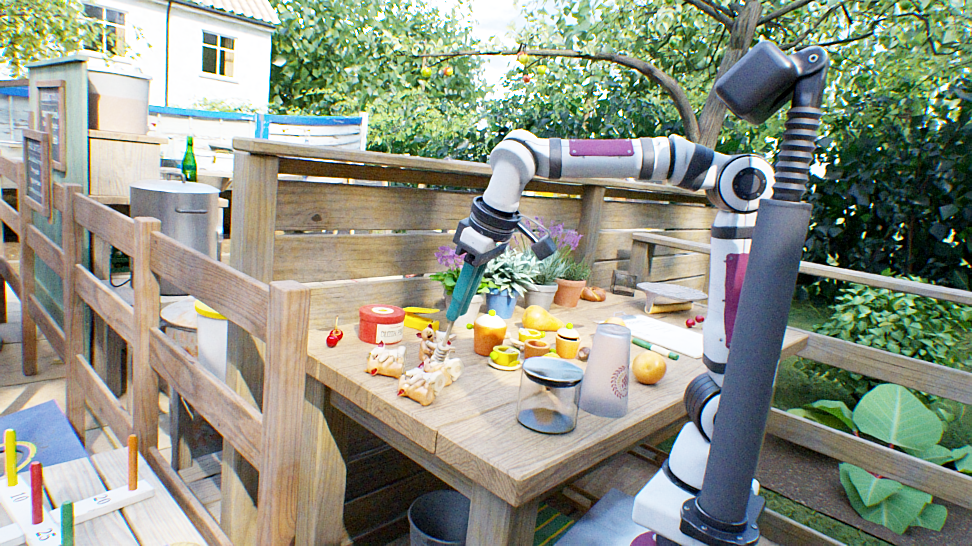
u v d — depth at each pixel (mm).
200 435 2112
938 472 1705
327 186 1353
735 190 690
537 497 892
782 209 600
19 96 5283
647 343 1411
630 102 6621
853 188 5732
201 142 6432
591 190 2103
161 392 2638
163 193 2254
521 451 830
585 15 17611
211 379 1150
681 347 1446
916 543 2227
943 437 3353
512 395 1030
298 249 1333
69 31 10171
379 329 1206
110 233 1593
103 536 1095
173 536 1116
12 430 1158
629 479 1836
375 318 1199
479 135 8358
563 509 1644
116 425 1650
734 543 644
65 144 2549
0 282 3193
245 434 1044
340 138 6334
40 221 3050
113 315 1614
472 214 764
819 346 1906
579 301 1855
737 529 658
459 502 1349
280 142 1184
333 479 1259
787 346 1608
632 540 936
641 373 1147
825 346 1894
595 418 973
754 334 625
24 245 2526
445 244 1670
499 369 1153
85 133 2338
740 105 594
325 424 1212
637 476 1860
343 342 1204
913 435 2721
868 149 5946
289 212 1298
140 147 2517
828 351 1889
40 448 1641
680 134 6719
